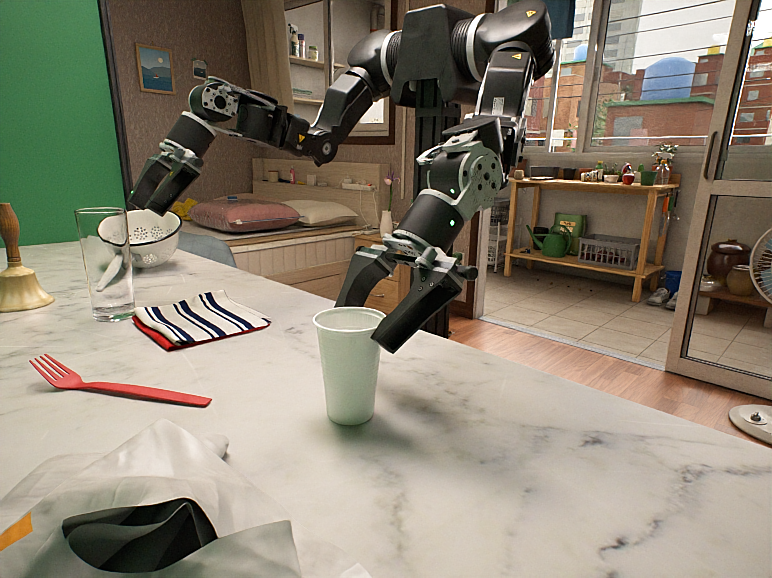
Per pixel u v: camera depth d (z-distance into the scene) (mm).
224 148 4011
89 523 240
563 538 334
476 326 2932
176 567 252
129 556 286
